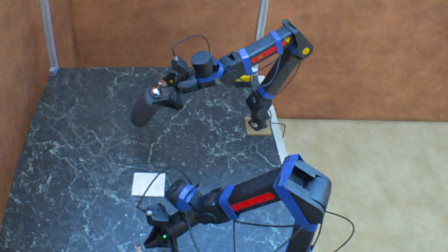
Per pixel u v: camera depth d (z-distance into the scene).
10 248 0.939
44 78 1.748
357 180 2.408
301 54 1.205
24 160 1.198
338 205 2.245
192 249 1.035
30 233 0.995
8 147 1.323
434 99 2.784
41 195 1.104
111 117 1.402
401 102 2.778
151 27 2.212
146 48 2.308
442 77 2.630
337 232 2.097
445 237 2.075
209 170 1.258
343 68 2.522
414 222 2.169
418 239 2.070
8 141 1.324
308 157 2.528
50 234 1.006
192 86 1.166
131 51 2.312
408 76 2.605
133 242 1.030
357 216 2.190
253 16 2.216
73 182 1.160
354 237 2.075
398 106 2.805
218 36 2.293
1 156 1.252
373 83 2.629
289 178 0.728
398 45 2.413
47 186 1.133
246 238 1.078
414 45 2.417
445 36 2.369
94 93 1.496
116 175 1.203
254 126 1.396
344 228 2.120
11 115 1.354
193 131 1.388
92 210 1.092
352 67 2.521
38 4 1.566
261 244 1.066
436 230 2.120
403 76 2.602
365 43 2.391
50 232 1.011
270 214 1.148
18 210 1.046
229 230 1.093
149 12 2.143
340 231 2.103
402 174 2.476
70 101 1.447
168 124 1.403
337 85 2.620
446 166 2.565
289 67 1.248
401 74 2.588
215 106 1.503
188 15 2.180
